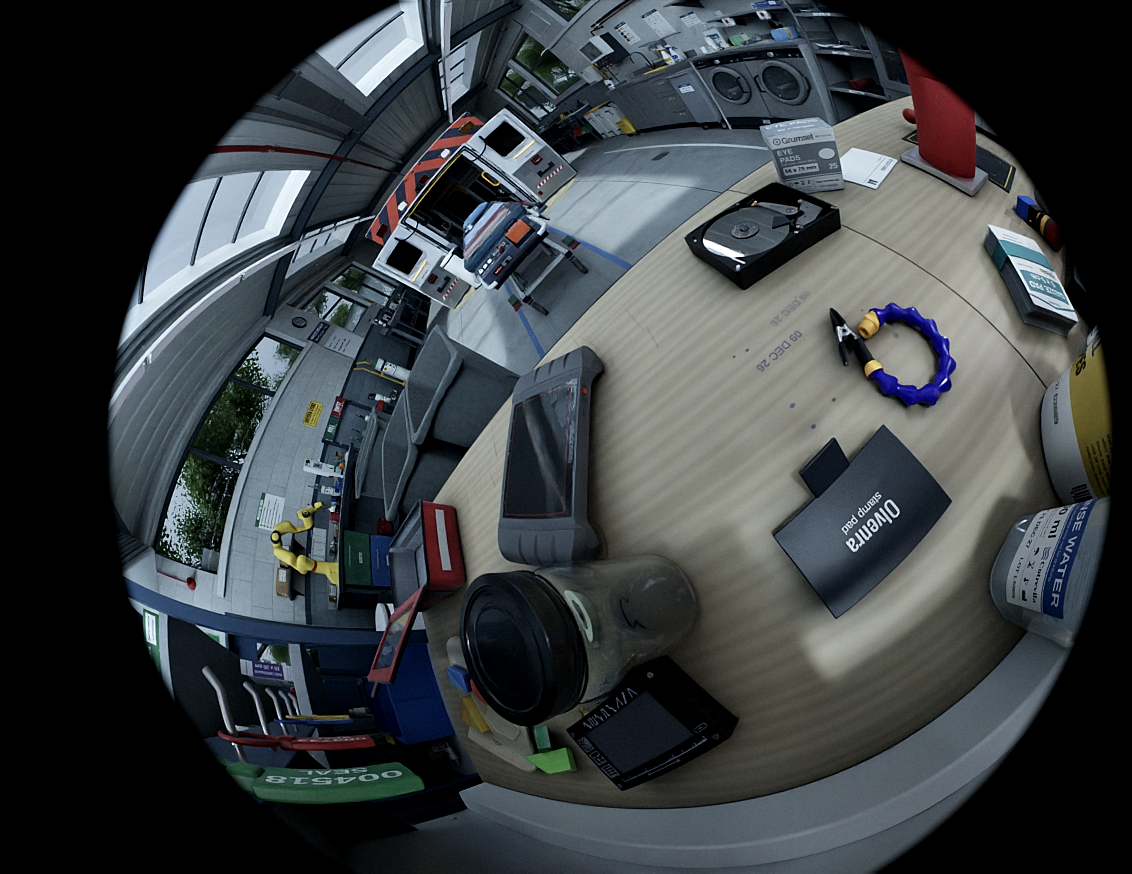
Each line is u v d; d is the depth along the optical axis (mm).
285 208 1161
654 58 1155
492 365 890
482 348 2717
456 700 342
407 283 3425
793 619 151
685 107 1571
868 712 90
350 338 3803
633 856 74
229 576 838
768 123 1162
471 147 2327
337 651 1466
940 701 55
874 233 153
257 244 1022
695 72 958
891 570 111
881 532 121
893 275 144
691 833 82
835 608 126
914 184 108
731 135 1492
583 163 3289
